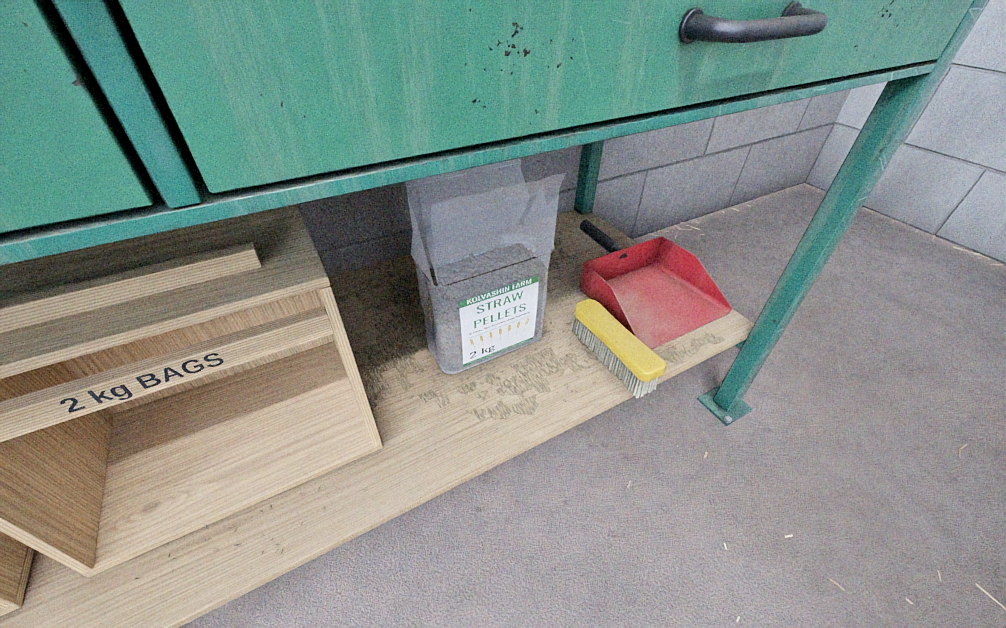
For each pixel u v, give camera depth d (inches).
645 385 27.91
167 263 15.97
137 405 26.65
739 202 67.61
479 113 10.27
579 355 31.15
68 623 18.76
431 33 8.76
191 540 21.37
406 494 23.27
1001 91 51.72
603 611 26.70
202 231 19.33
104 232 8.04
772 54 14.00
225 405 26.87
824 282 52.65
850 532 30.48
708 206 64.02
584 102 11.54
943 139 57.41
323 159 9.17
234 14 7.15
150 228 8.36
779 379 40.96
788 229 62.12
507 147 11.20
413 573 28.13
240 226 19.70
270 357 29.33
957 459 34.91
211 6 6.96
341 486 23.55
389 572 28.15
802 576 28.33
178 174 8.07
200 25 7.03
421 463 24.64
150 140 7.58
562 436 35.97
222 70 7.50
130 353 24.59
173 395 27.38
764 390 39.94
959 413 38.32
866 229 62.45
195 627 25.79
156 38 6.87
